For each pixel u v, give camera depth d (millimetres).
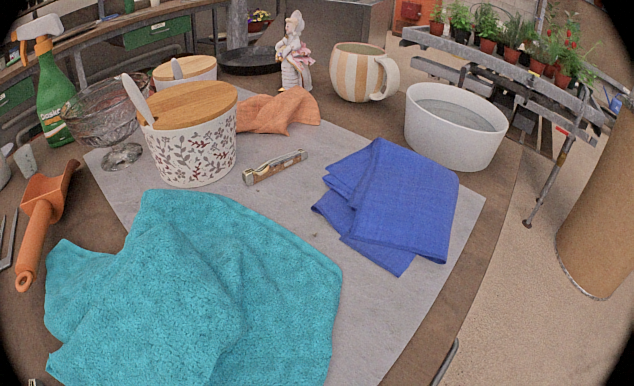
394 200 283
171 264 161
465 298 226
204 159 293
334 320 211
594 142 993
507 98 1737
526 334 946
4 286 184
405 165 325
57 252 214
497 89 2136
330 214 283
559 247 1246
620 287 1035
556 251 1259
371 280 239
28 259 172
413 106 360
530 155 2013
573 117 1187
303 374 157
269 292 208
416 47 4251
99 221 270
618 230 832
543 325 964
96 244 247
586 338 866
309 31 1627
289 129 409
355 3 1439
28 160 307
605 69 2699
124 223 268
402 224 262
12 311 168
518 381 799
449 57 4045
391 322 210
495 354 902
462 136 326
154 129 255
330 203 294
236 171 336
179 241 178
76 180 318
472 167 357
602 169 945
